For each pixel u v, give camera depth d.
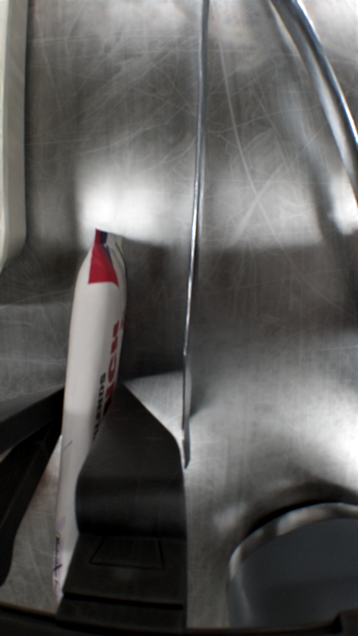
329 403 0.140
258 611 0.102
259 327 0.140
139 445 0.077
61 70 0.138
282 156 0.131
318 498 0.145
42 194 0.145
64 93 0.139
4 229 0.103
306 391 0.141
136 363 0.148
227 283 0.140
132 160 0.139
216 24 0.128
